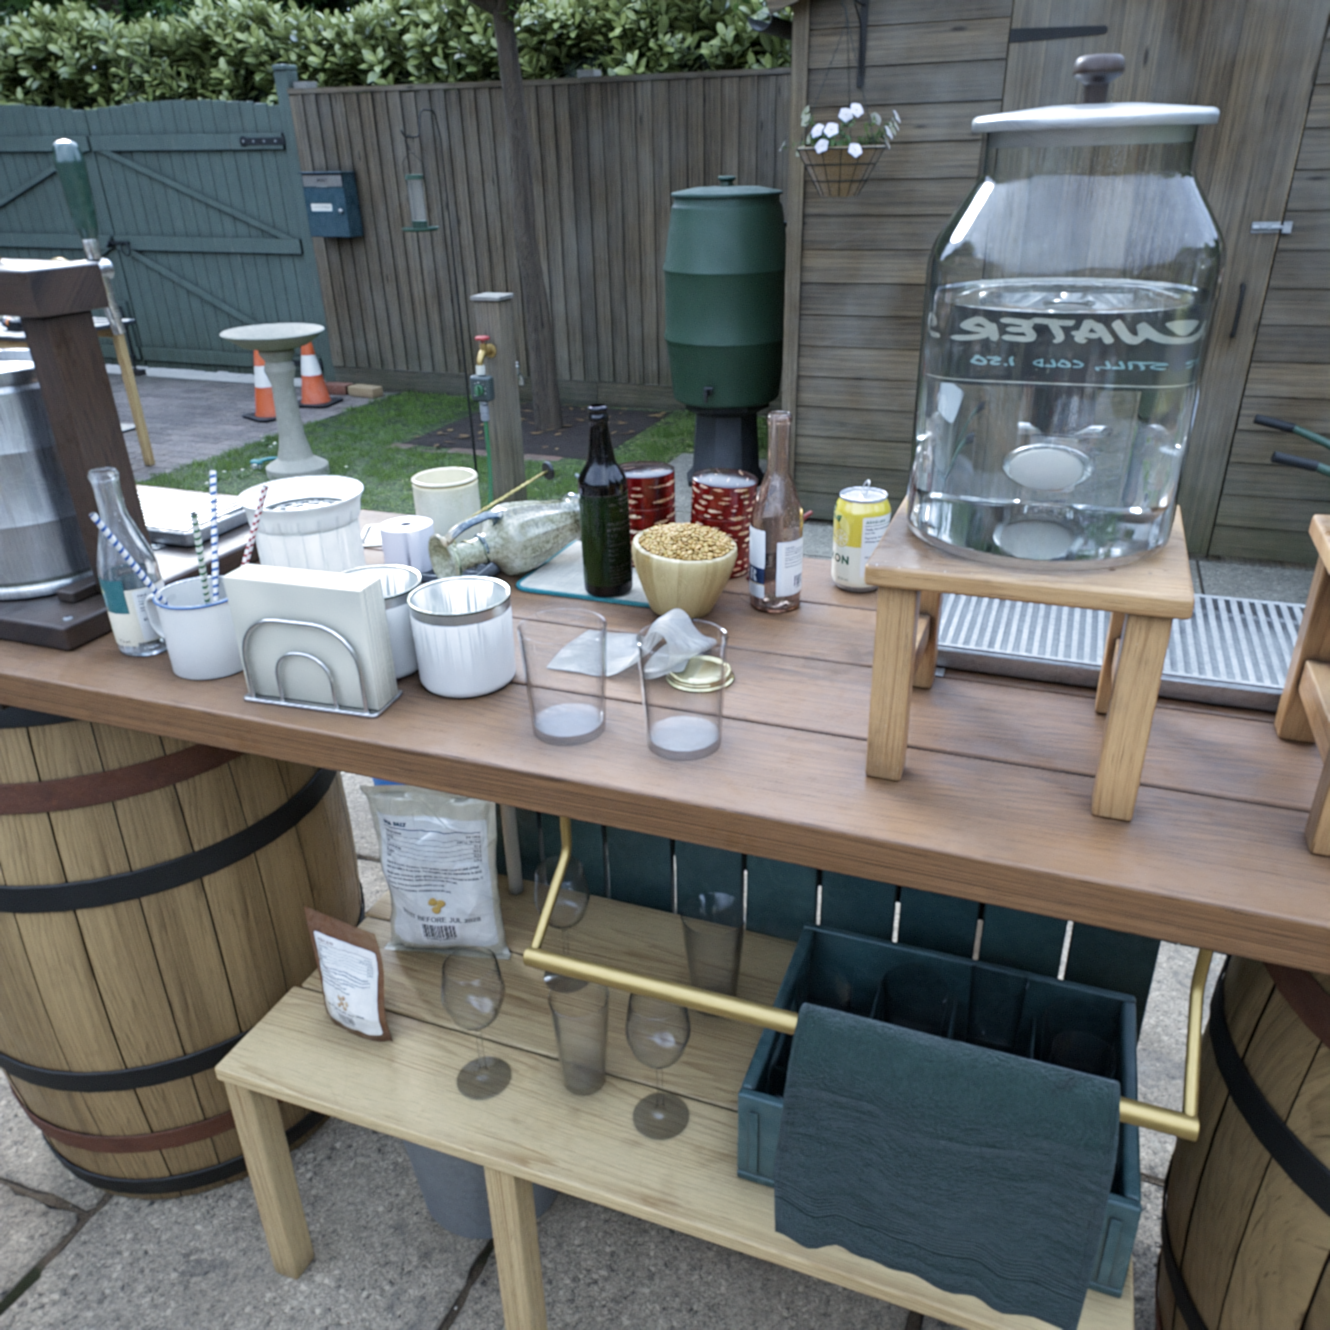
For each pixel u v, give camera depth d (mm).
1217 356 3716
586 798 908
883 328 4070
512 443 4184
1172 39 3399
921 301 3981
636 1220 1594
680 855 1590
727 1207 1163
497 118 6164
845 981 1393
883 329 4071
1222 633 1136
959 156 3741
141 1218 1620
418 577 1089
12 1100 1828
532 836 1682
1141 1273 1510
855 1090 829
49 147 7366
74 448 1146
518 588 1300
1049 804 857
